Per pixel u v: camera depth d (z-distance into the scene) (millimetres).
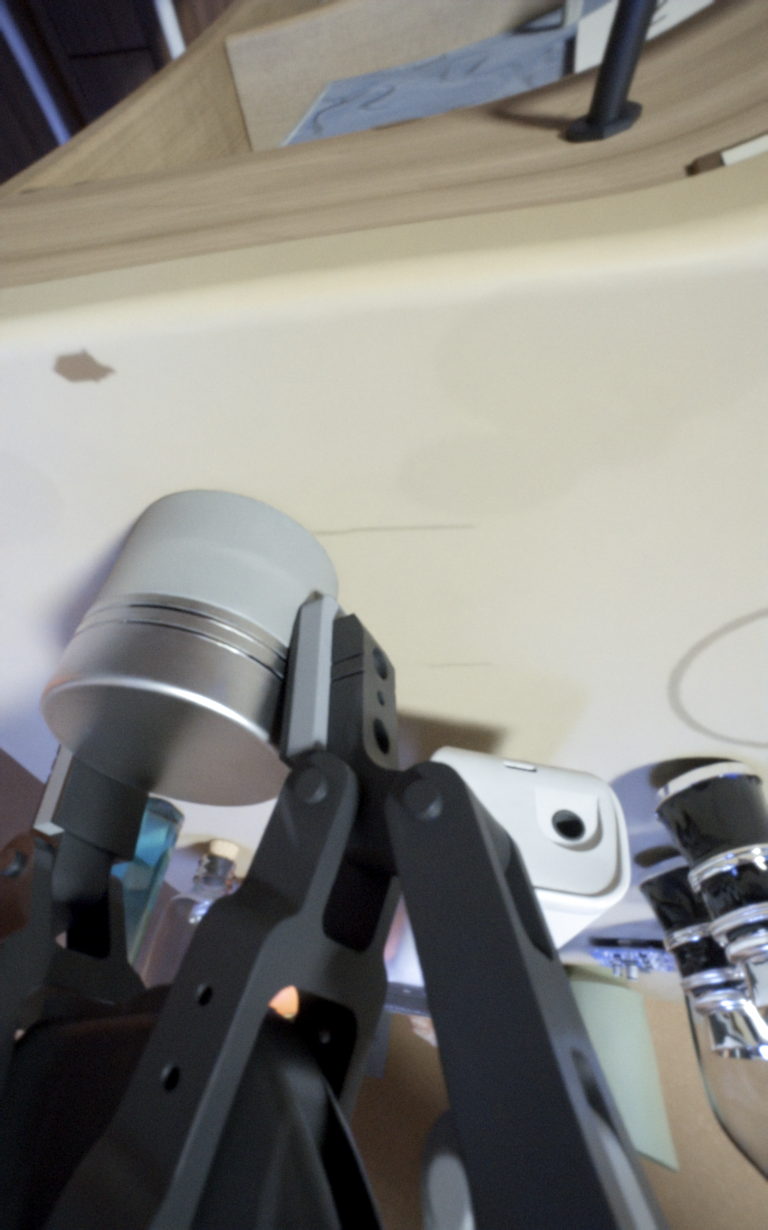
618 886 126
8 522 154
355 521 134
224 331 106
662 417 104
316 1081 83
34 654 203
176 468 131
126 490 139
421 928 74
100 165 305
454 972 69
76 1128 82
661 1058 442
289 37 420
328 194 172
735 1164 416
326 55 422
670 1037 448
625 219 91
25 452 135
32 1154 83
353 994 92
